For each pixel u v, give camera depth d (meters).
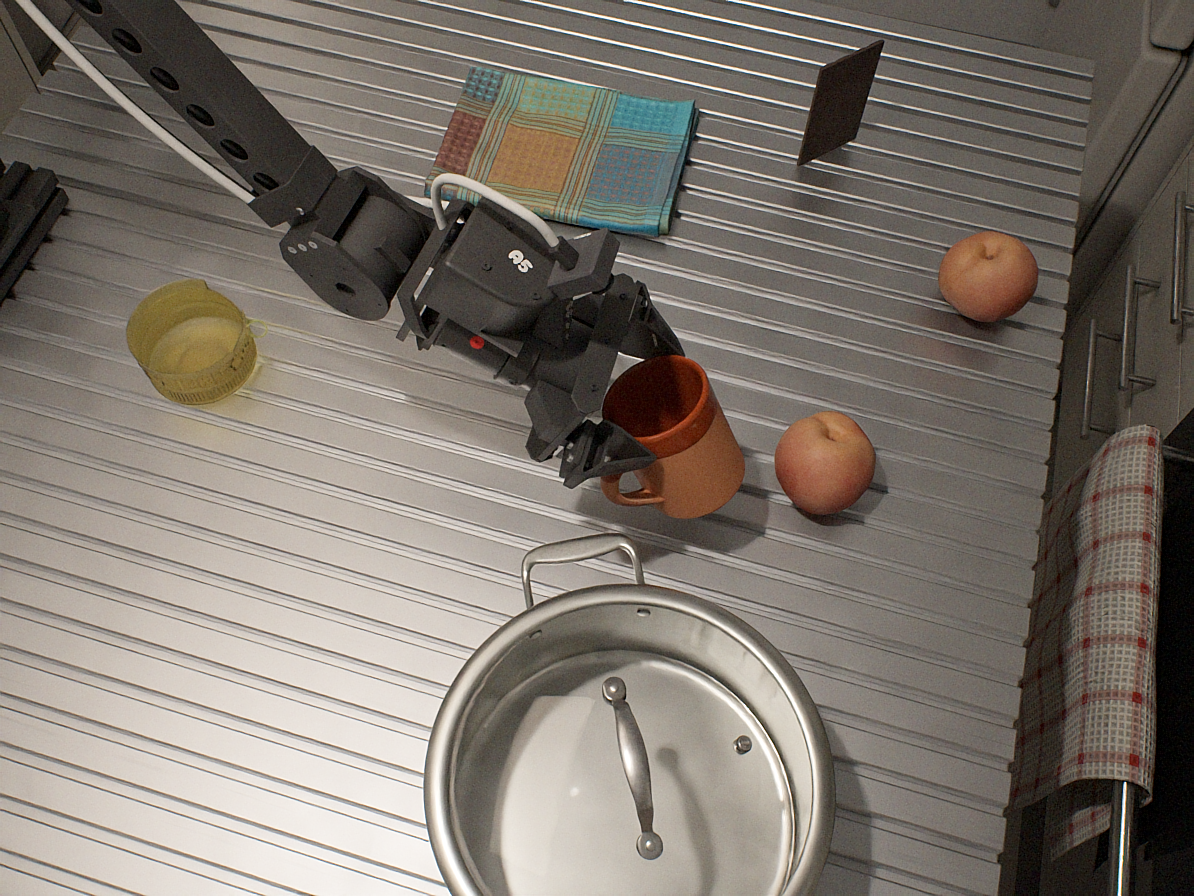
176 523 0.922
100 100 1.136
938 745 0.851
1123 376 1.458
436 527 0.918
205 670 0.871
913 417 0.973
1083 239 1.807
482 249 0.687
